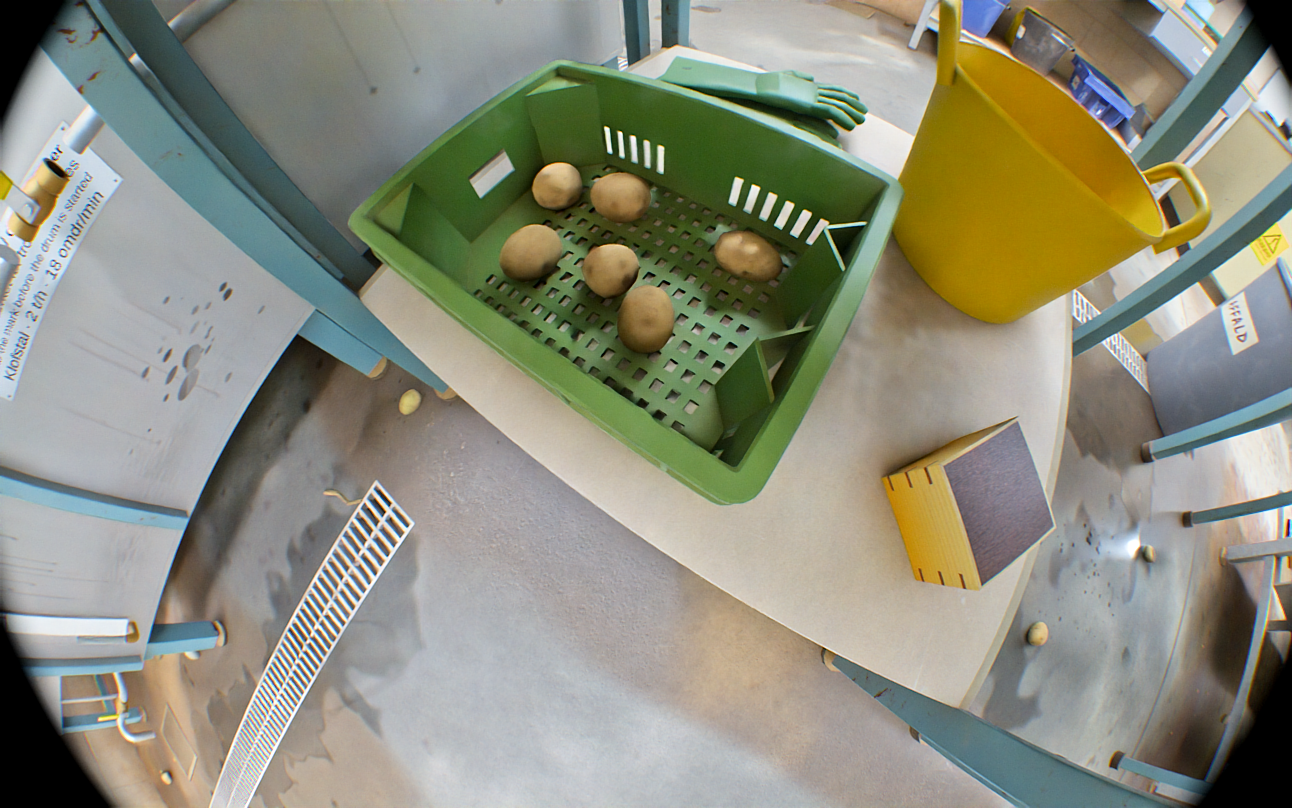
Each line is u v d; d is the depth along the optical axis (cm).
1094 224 16.7
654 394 32.5
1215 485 43.5
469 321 22.5
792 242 37.2
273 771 31.6
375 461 59.9
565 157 41.7
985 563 19.1
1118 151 20.1
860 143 45.8
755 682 46.2
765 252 32.8
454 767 39.5
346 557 53.2
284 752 34.7
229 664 40.8
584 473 30.6
